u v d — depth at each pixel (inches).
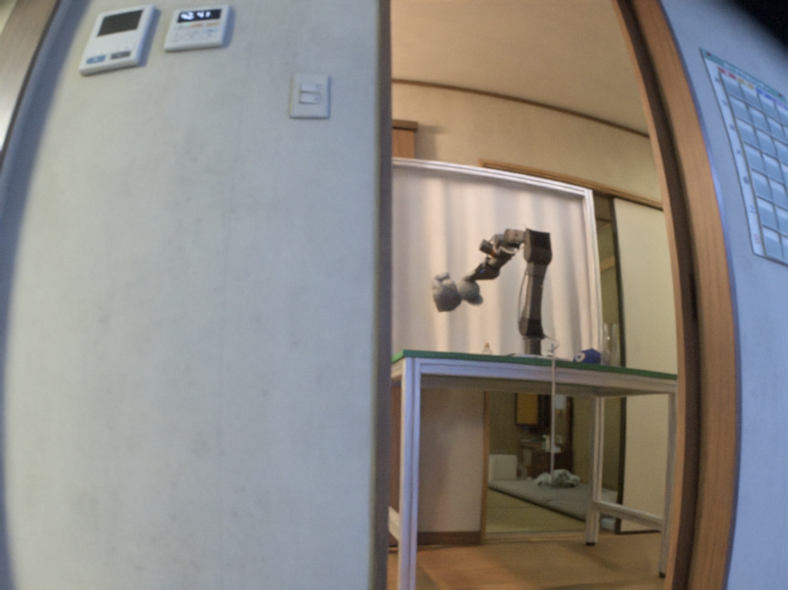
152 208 33.59
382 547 37.38
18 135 30.68
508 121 92.20
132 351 34.55
